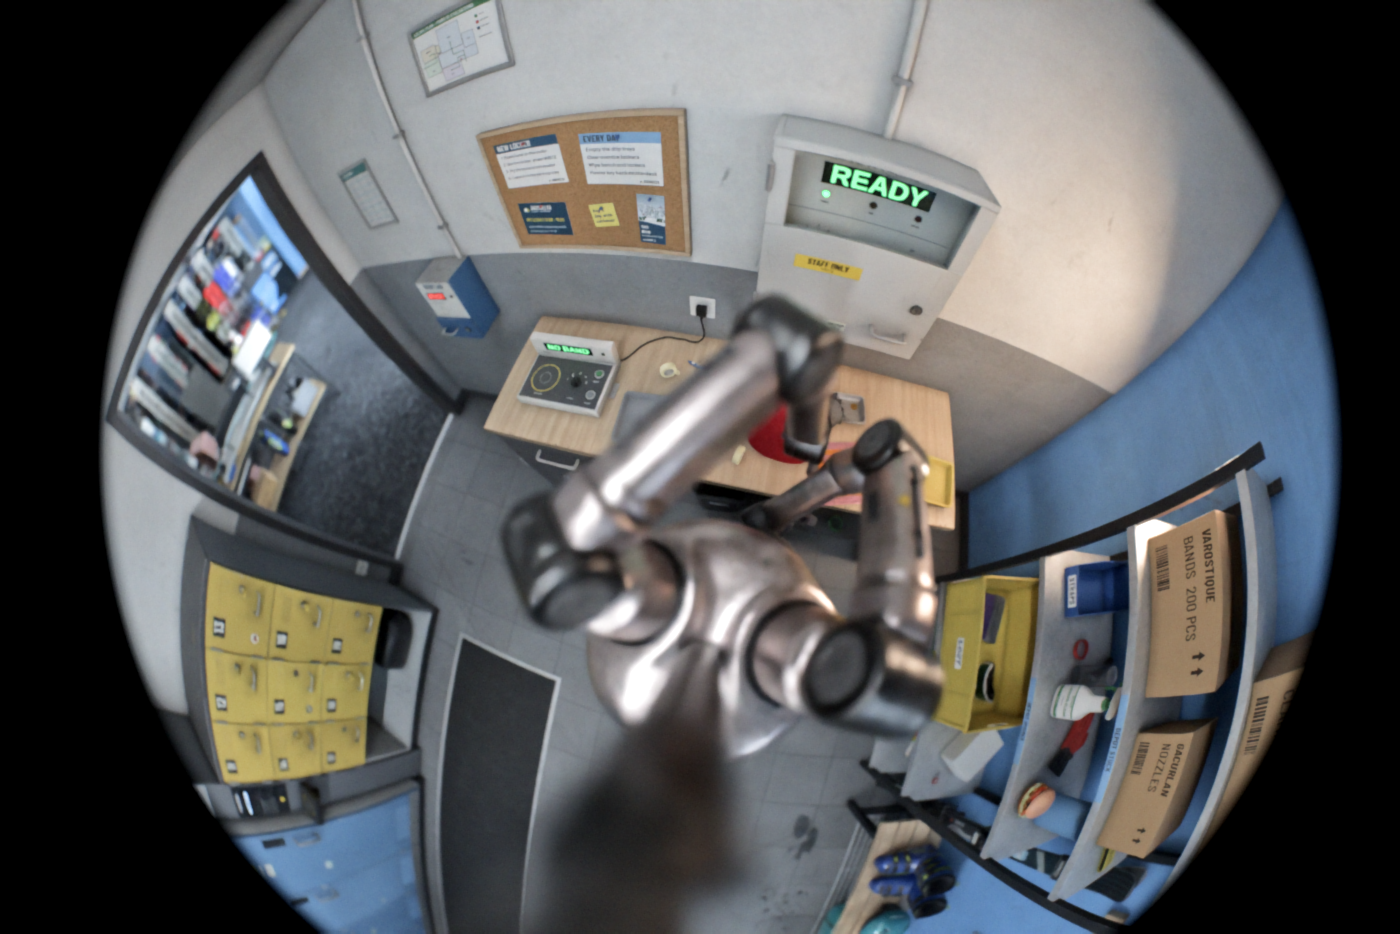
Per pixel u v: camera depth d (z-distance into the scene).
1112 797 0.242
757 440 1.086
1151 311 0.562
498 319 1.435
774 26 0.396
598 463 0.329
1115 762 0.286
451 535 1.902
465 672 1.587
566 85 0.543
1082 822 0.305
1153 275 0.475
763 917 1.012
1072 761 0.534
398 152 0.639
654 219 0.880
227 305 1.771
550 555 0.308
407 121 0.546
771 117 0.590
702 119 0.619
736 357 0.344
